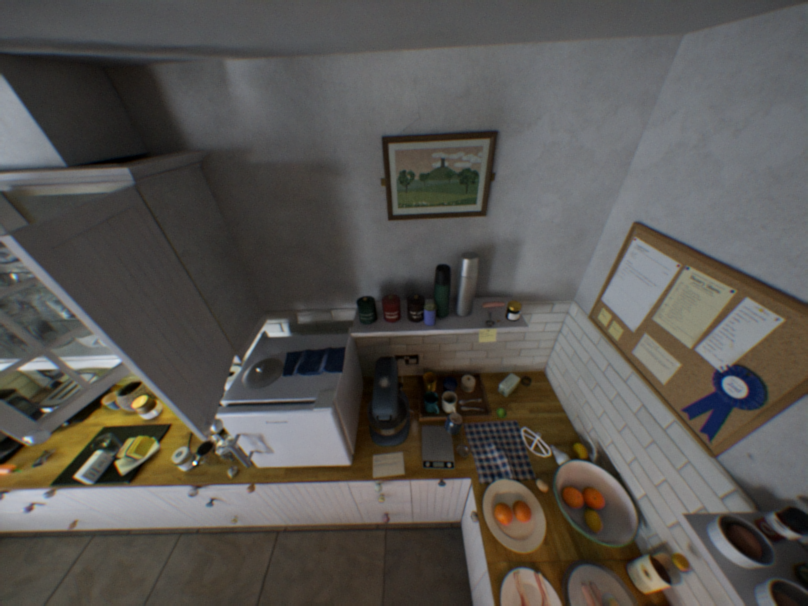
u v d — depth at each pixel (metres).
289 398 1.063
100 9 0.414
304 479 1.273
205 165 1.015
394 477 1.263
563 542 1.053
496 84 0.880
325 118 0.931
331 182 1.054
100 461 1.309
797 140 0.587
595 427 1.261
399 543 1.755
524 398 1.570
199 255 0.997
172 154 0.904
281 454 1.213
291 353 1.250
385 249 1.225
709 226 0.764
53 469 1.358
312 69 0.854
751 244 0.672
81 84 0.782
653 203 0.933
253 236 1.185
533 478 1.235
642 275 0.969
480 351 1.619
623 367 1.080
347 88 0.882
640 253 0.974
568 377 1.463
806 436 0.590
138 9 0.422
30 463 1.387
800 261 0.589
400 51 0.830
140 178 0.775
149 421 1.552
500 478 1.239
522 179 1.052
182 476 1.306
